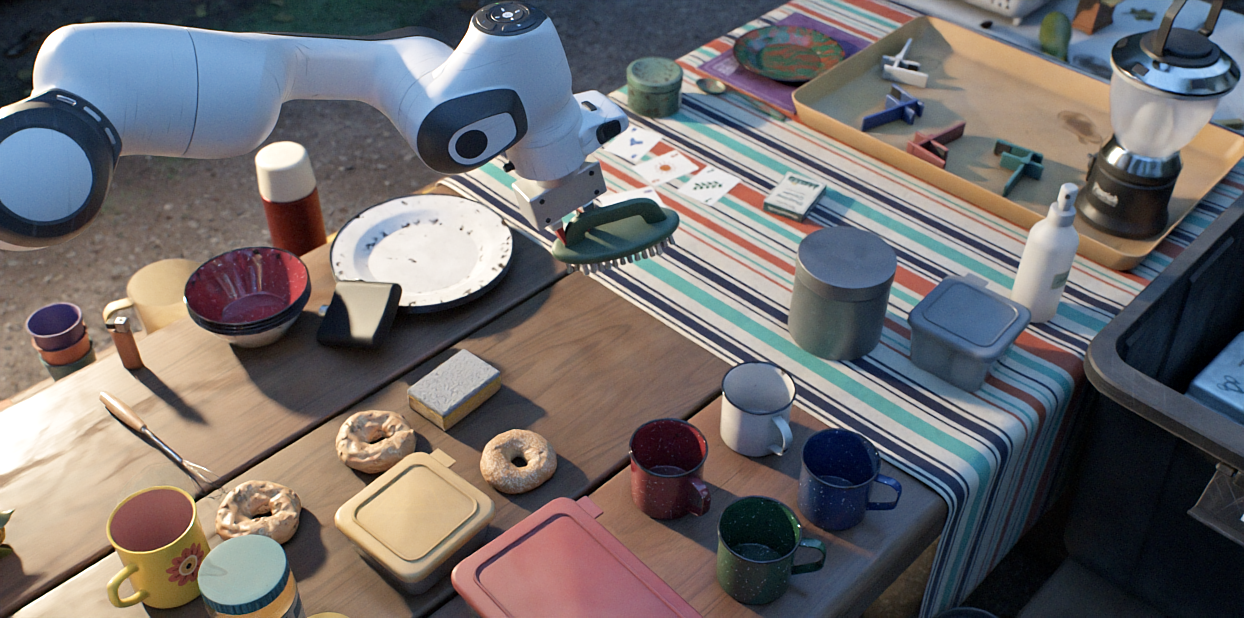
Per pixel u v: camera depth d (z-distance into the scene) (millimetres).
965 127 1944
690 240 1711
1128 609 1613
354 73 1155
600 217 1301
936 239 1722
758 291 1627
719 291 1625
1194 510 1375
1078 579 1650
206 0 4186
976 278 1528
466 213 1712
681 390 1481
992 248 1708
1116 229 1718
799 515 1334
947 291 1507
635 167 1849
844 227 1531
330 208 3266
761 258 1682
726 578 1236
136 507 1221
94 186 870
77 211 864
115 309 1765
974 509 1445
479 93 1108
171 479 1359
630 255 1328
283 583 1122
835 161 1871
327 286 1623
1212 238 1604
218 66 967
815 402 1467
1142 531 1539
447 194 1736
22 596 1237
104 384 1474
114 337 1459
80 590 1244
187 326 1557
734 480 1372
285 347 1529
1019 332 1457
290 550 1287
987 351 1424
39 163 839
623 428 1431
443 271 1632
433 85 1112
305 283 1523
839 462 1359
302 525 1313
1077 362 1528
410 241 1681
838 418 1447
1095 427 1518
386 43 1169
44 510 1323
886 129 1936
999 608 2205
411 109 1118
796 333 1536
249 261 1571
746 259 1680
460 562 1172
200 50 964
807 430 1433
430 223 1713
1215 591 1510
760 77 2055
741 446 1391
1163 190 1679
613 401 1465
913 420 1446
